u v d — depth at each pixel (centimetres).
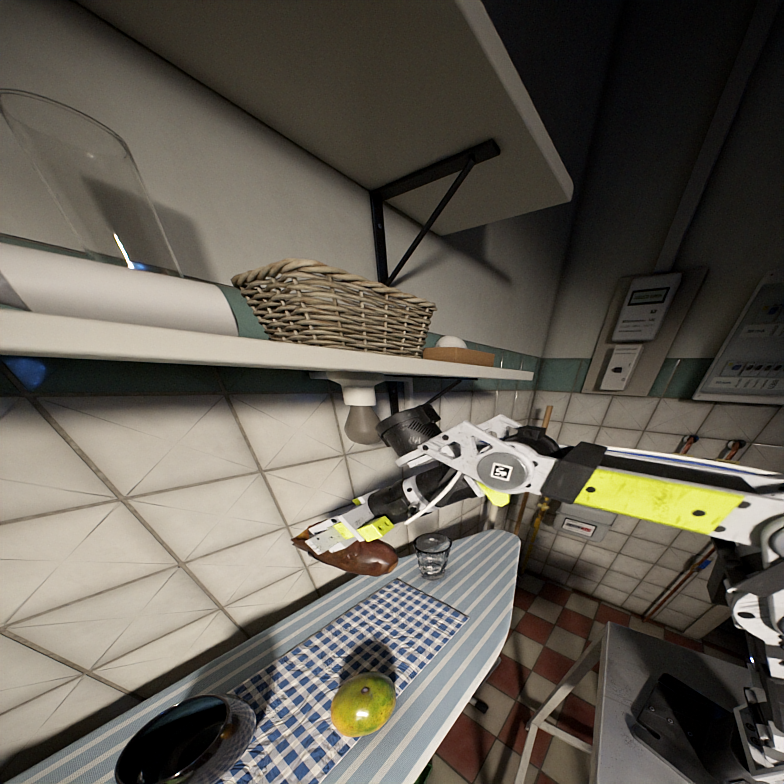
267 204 31.6
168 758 30.5
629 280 81.9
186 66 23.6
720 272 73.1
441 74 23.4
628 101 67.6
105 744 32.3
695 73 61.1
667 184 70.6
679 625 133.6
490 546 74.2
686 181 68.8
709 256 72.8
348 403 36.4
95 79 21.5
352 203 37.9
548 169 33.2
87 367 26.8
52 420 26.6
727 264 71.8
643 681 40.4
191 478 36.8
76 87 21.0
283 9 19.6
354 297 26.2
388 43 21.4
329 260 38.6
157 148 24.7
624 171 73.3
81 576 32.5
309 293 24.3
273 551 51.0
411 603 54.1
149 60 22.8
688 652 45.2
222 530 42.5
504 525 163.8
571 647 124.0
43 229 22.3
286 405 42.2
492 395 89.0
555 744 90.4
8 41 18.8
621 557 132.1
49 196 22.0
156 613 40.3
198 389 33.7
